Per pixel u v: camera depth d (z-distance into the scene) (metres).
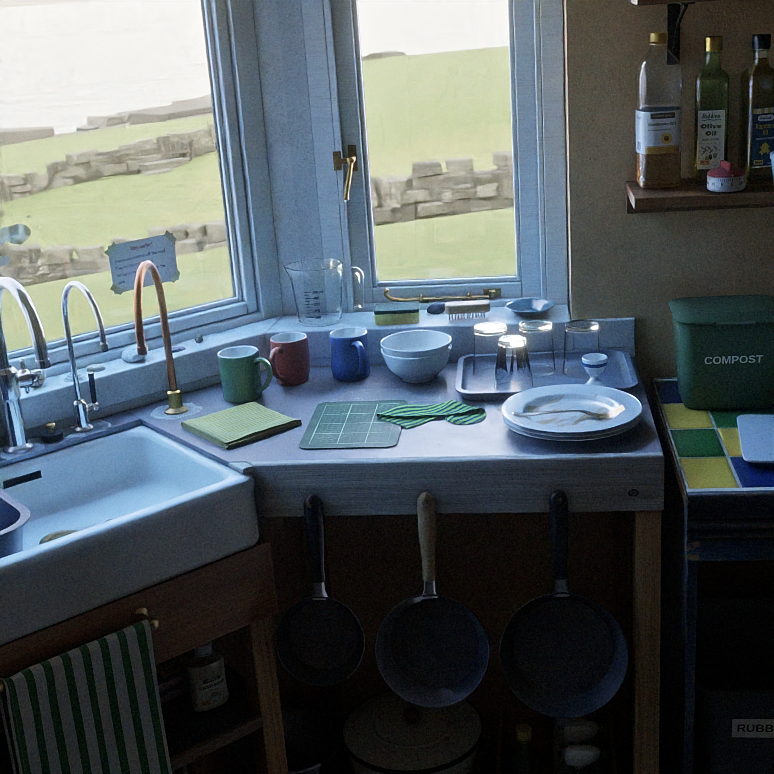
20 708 1.802
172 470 2.225
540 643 2.092
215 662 2.205
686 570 2.000
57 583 1.848
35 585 1.825
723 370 2.247
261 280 2.607
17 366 2.312
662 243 2.403
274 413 2.271
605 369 2.397
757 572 2.598
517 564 2.674
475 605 2.720
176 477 2.218
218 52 2.444
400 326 2.508
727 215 2.371
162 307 2.271
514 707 2.699
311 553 2.062
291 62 2.479
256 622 2.154
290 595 2.760
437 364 2.377
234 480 2.030
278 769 2.264
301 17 2.447
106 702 1.899
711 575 2.612
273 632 2.751
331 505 2.063
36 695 1.810
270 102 2.510
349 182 2.520
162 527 1.947
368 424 2.196
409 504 2.047
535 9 2.394
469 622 2.102
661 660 2.455
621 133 2.340
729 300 2.308
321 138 2.524
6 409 2.165
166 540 1.957
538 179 2.507
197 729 2.173
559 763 2.593
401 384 2.407
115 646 1.885
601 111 2.330
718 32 2.259
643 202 2.192
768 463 2.015
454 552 2.681
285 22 2.453
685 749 2.114
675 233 2.393
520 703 2.793
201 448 2.148
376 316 2.517
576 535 2.635
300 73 2.484
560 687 2.093
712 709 2.150
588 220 2.403
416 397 2.327
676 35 2.221
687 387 2.279
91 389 2.272
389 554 2.699
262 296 2.617
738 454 2.080
